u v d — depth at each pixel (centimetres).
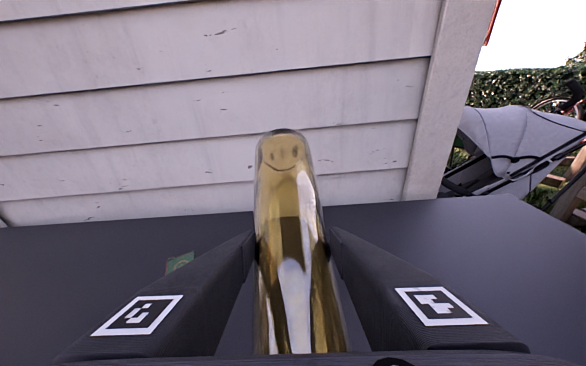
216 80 52.5
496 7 301.1
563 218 155.6
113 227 59.8
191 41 48.0
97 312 36.5
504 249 40.9
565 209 151.9
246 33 47.5
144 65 50.0
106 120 56.4
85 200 69.3
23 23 46.5
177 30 47.2
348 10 45.8
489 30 314.5
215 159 62.4
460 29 45.6
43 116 55.8
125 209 70.9
